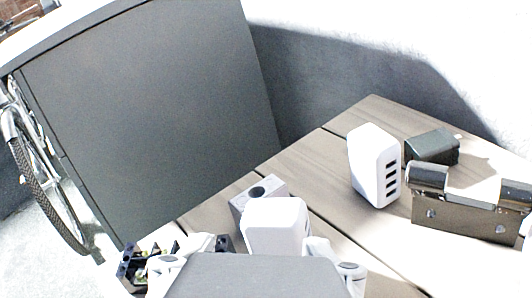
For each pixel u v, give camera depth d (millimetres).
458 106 413
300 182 414
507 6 273
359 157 334
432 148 341
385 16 443
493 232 262
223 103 615
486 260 259
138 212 619
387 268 295
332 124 481
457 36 358
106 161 555
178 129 594
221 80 596
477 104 382
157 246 365
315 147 454
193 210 431
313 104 717
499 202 240
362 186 353
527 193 222
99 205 578
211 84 590
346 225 347
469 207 266
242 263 74
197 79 574
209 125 619
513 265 242
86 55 475
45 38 431
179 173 628
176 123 588
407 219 326
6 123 1276
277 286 61
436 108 451
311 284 62
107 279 384
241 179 449
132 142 564
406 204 340
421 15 389
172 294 58
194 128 608
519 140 344
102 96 511
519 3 257
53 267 1667
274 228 283
